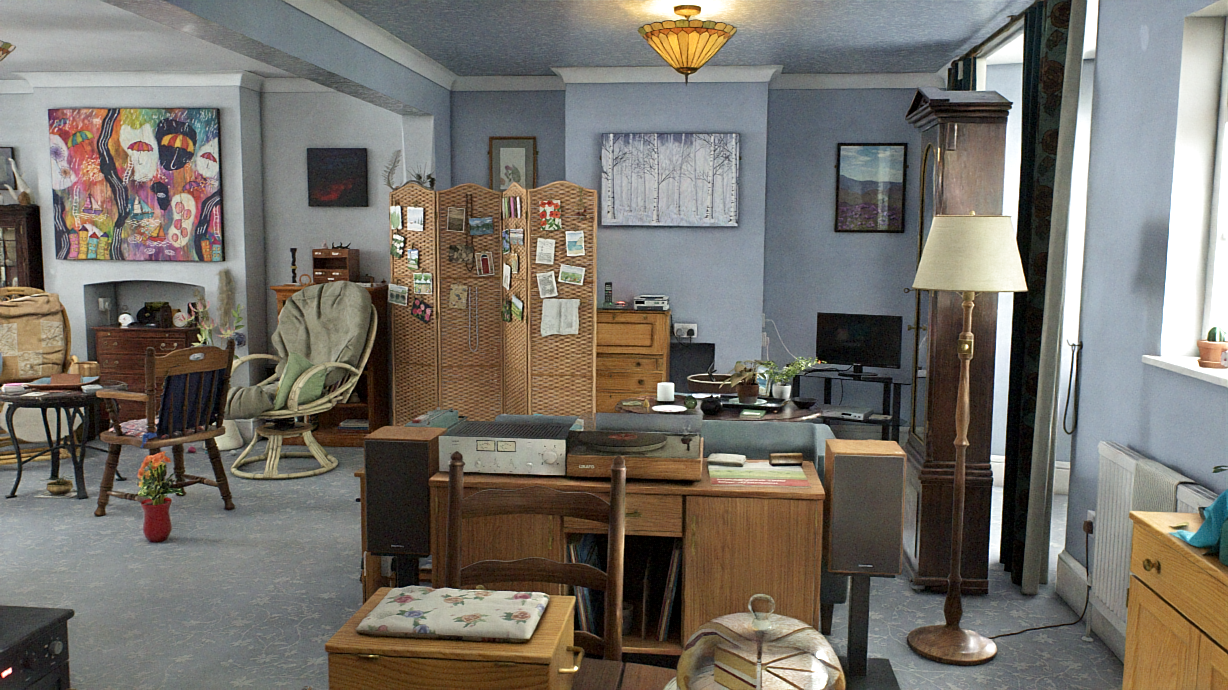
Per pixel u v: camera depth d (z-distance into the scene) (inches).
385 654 55.09
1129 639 100.01
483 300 272.08
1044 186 156.24
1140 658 97.64
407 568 132.88
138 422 200.26
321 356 247.84
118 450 198.80
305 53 174.47
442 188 261.23
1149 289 130.79
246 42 158.21
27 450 250.46
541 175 266.64
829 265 261.45
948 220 129.68
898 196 257.52
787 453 131.21
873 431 264.28
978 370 157.34
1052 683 128.28
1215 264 123.31
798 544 119.05
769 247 262.54
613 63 241.87
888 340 243.02
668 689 54.26
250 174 267.52
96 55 237.43
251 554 176.84
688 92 247.94
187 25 145.63
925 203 168.33
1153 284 129.61
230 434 262.08
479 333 247.18
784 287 263.30
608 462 121.55
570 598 62.70
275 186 274.56
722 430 139.55
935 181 155.95
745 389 189.71
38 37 216.02
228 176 263.41
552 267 231.20
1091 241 151.68
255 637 140.55
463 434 126.45
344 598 155.90
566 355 233.34
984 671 131.66
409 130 253.07
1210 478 113.59
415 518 128.76
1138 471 123.71
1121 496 129.36
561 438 124.51
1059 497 221.20
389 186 249.87
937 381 158.19
